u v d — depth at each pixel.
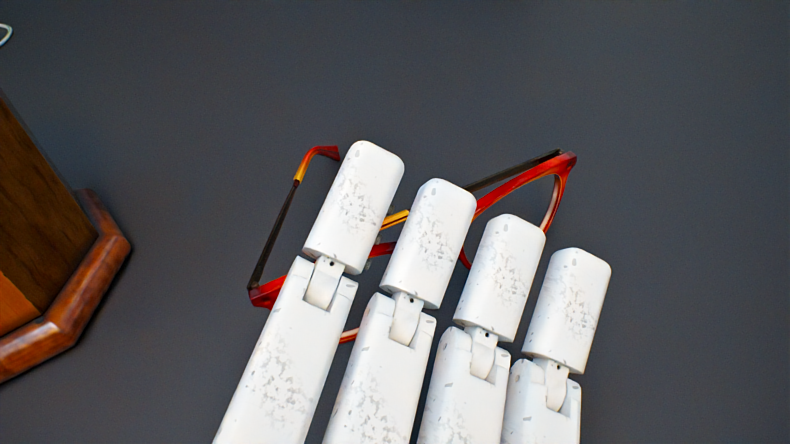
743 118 0.278
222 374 0.205
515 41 0.373
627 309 0.203
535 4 0.413
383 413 0.102
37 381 0.214
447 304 0.215
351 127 0.319
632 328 0.196
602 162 0.267
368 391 0.104
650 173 0.256
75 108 0.385
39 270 0.215
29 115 0.387
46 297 0.218
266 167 0.301
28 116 0.386
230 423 0.092
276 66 0.392
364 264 0.118
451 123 0.309
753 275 0.206
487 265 0.125
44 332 0.213
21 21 0.545
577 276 0.129
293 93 0.359
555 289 0.130
